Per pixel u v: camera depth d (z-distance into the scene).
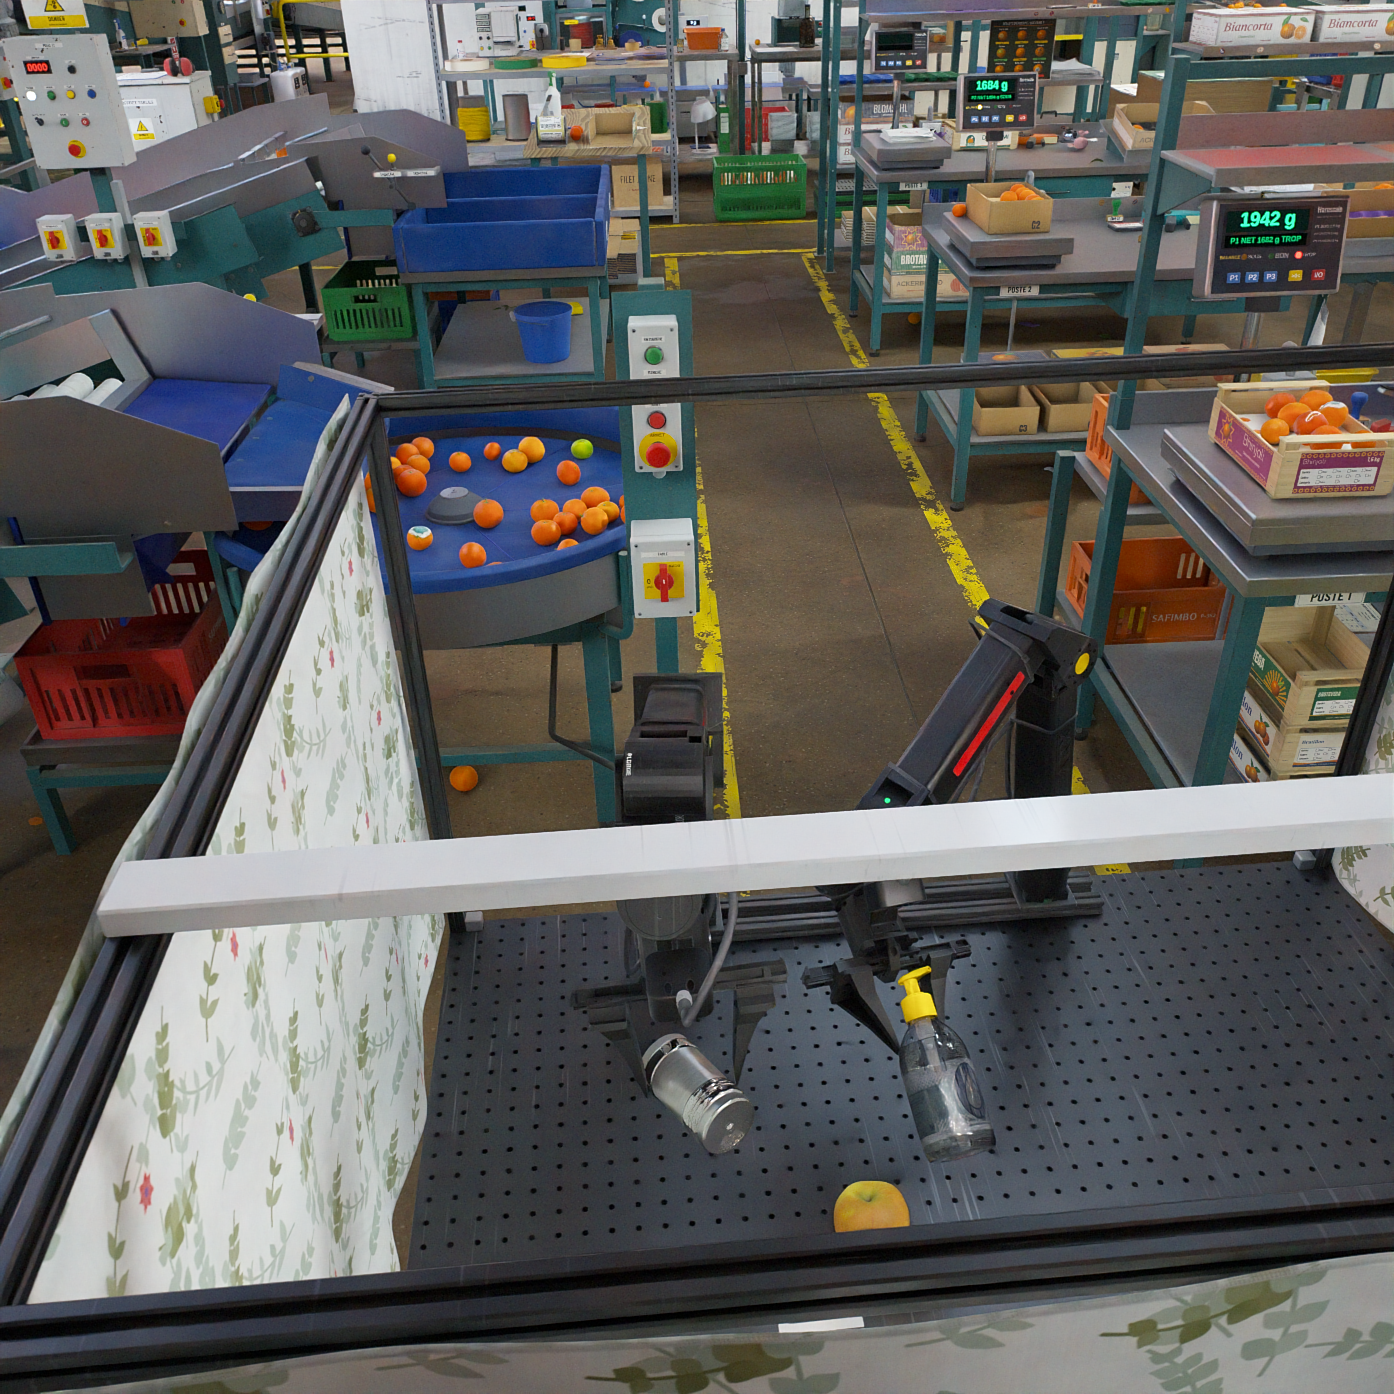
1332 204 2.230
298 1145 0.852
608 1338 0.412
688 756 0.935
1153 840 0.573
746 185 8.219
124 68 18.453
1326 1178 1.210
